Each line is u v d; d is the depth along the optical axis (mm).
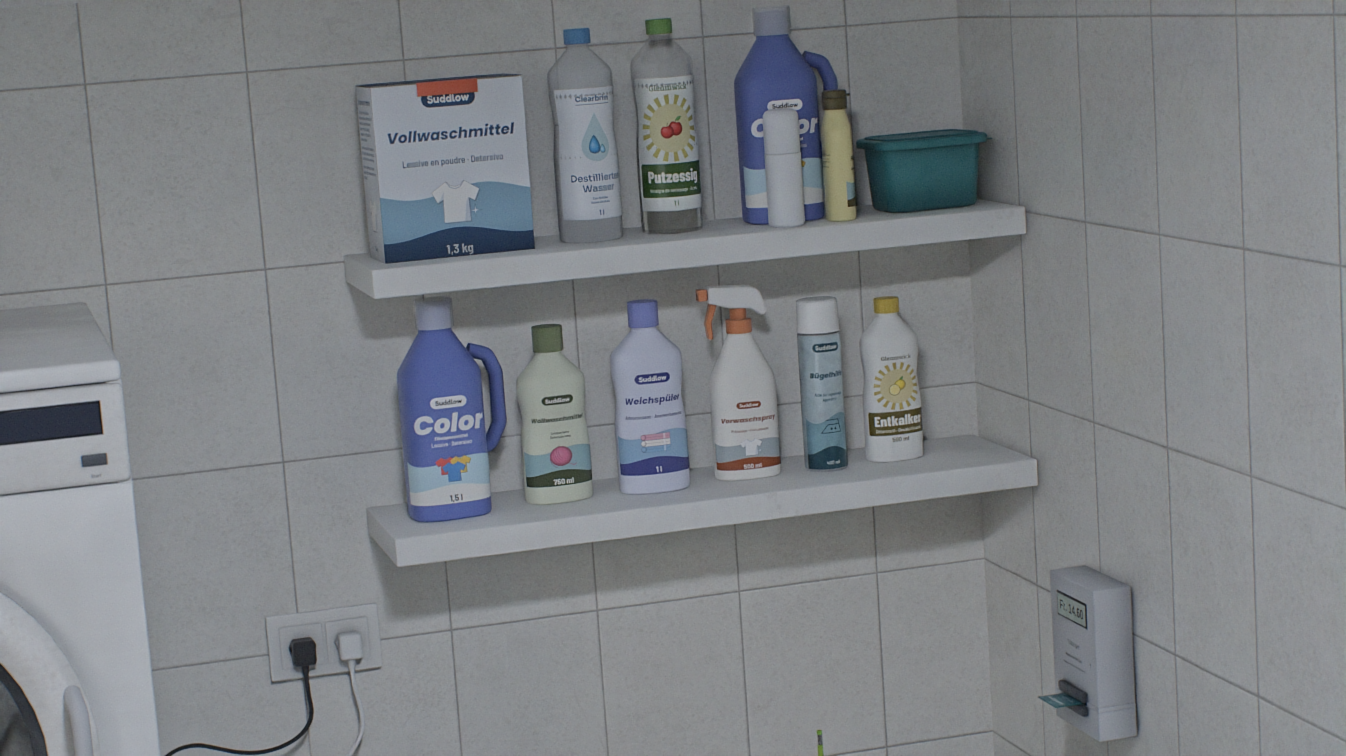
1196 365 2918
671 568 3482
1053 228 3256
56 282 3213
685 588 3491
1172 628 3051
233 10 3226
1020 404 3420
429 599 3397
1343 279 2587
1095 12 3071
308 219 3287
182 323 3261
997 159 3406
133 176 3221
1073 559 3308
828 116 3267
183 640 3316
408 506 3253
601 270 3164
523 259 3135
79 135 3196
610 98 3222
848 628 3563
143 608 2670
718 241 3199
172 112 3223
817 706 3566
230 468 3303
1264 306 2750
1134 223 3031
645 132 3256
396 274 3096
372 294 3100
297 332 3302
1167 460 3015
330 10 3259
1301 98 2628
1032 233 3321
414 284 3103
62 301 3218
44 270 3207
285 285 3290
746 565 3510
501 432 3264
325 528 3346
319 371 3317
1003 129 3376
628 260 3171
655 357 3278
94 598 2654
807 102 3288
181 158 3234
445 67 3308
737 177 3433
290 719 3368
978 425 3572
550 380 3258
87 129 3198
